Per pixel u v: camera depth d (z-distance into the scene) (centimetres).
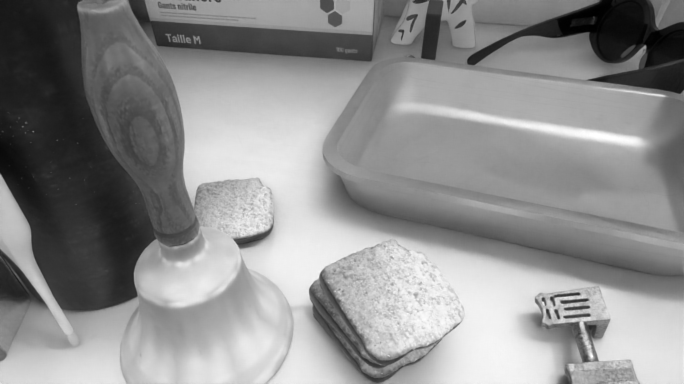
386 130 36.4
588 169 32.6
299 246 27.8
